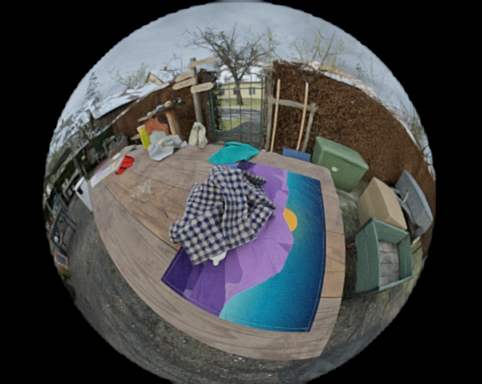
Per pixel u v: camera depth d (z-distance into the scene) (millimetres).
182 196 367
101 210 320
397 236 381
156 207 337
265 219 253
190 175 441
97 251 738
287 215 309
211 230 221
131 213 318
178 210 329
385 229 451
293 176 422
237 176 257
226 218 217
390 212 515
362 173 1079
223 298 180
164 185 409
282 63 970
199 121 1982
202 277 209
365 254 449
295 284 190
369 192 963
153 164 535
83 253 587
